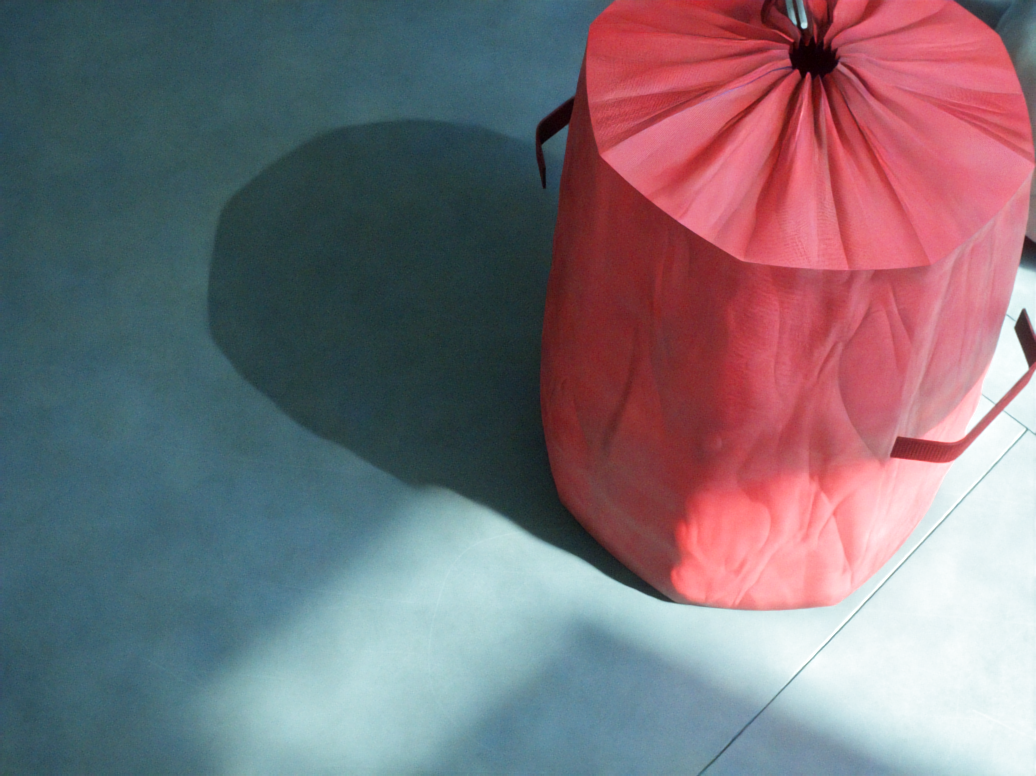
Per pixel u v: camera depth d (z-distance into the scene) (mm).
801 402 1027
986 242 962
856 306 949
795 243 925
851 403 1028
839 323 959
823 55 1084
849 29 982
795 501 1125
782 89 958
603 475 1204
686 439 1090
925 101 961
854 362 993
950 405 1093
